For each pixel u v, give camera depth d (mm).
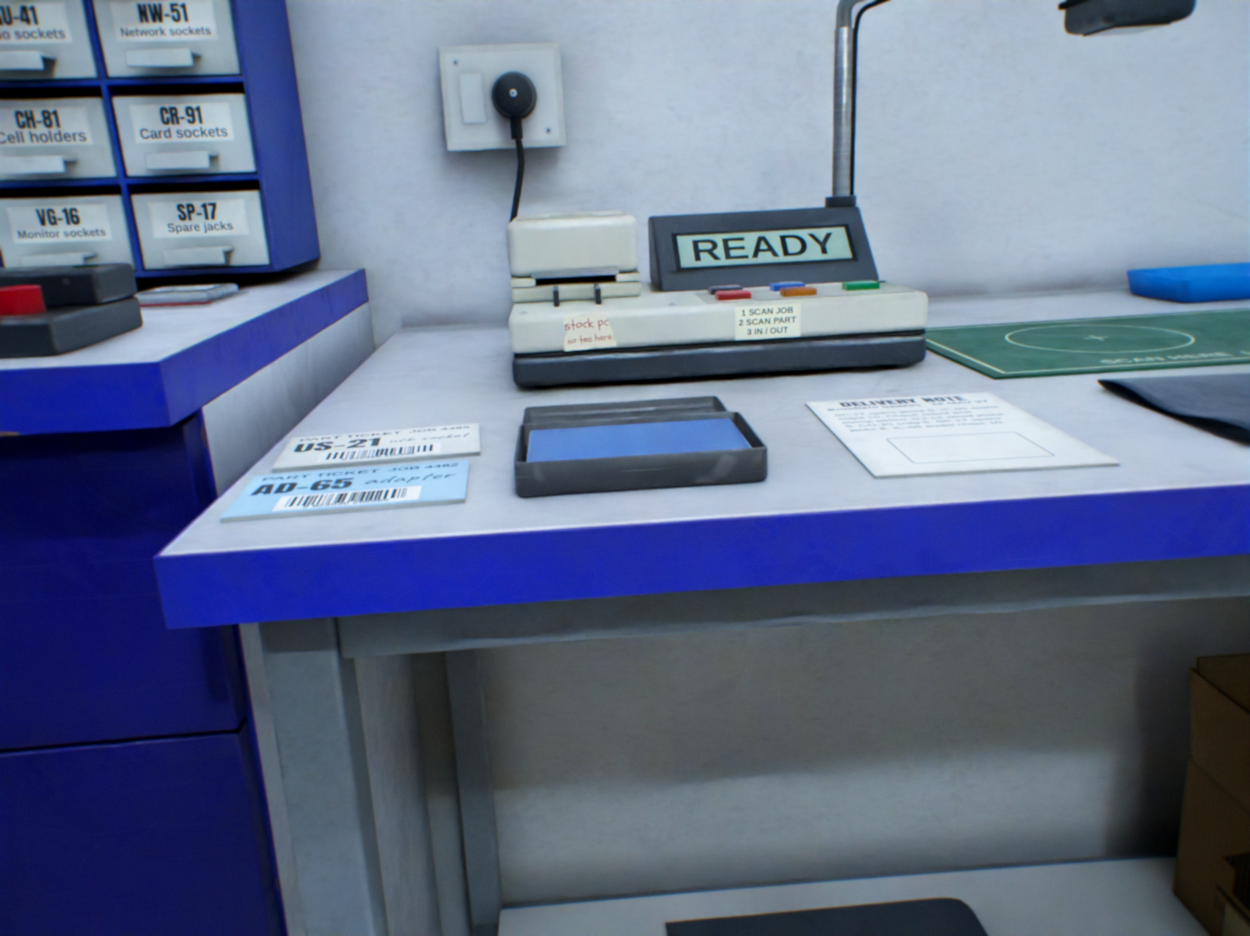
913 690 1093
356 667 791
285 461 498
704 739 1092
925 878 1100
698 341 641
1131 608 1083
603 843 1120
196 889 549
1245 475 415
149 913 551
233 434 539
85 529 489
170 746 524
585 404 565
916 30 906
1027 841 1156
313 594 389
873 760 1114
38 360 467
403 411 608
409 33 879
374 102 892
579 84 899
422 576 390
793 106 917
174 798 533
